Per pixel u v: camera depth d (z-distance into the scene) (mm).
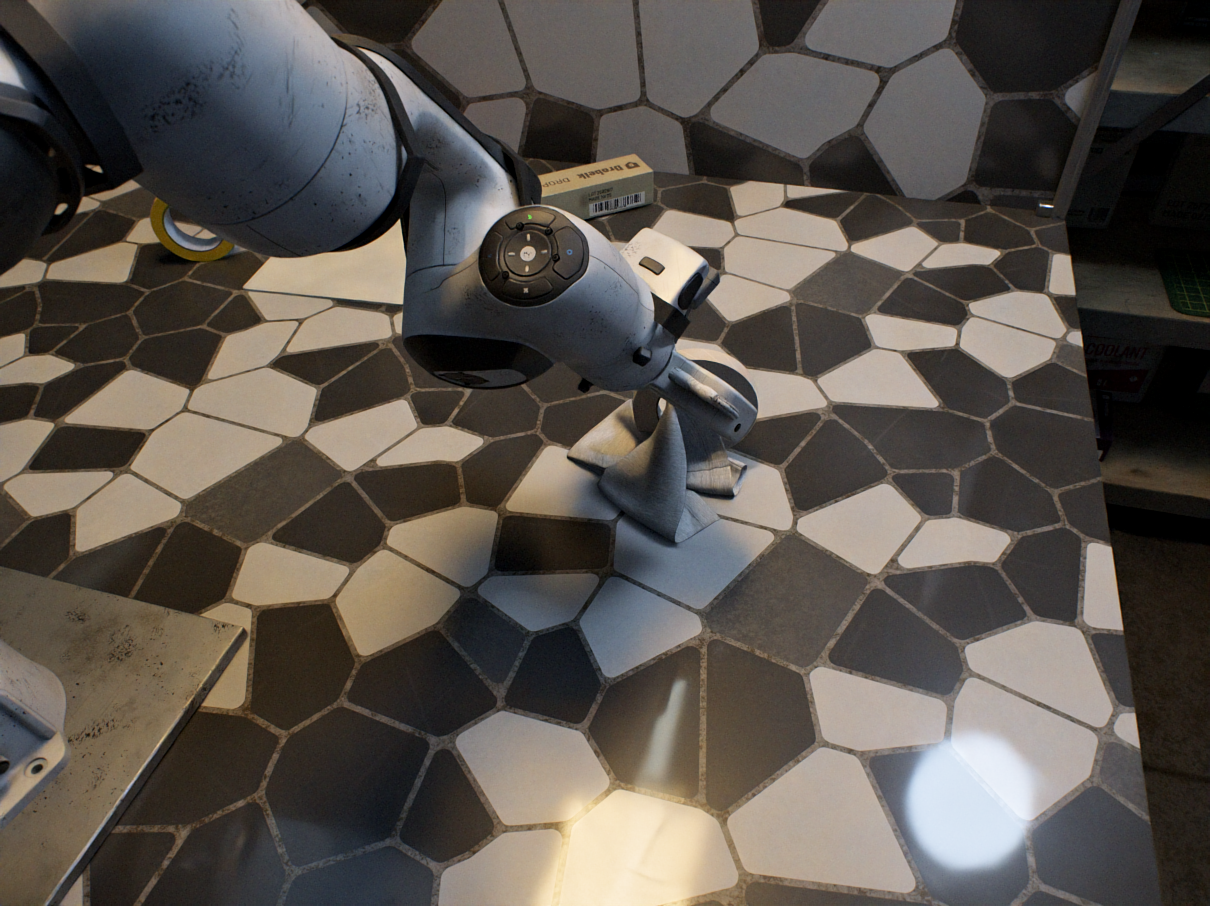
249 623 811
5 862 644
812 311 1144
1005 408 995
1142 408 1901
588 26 1321
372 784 694
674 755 704
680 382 713
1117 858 637
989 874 631
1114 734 706
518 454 964
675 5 1266
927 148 1300
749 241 1275
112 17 318
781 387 1034
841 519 881
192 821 677
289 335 1140
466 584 836
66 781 689
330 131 401
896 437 966
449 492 925
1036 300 1146
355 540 880
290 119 380
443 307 613
